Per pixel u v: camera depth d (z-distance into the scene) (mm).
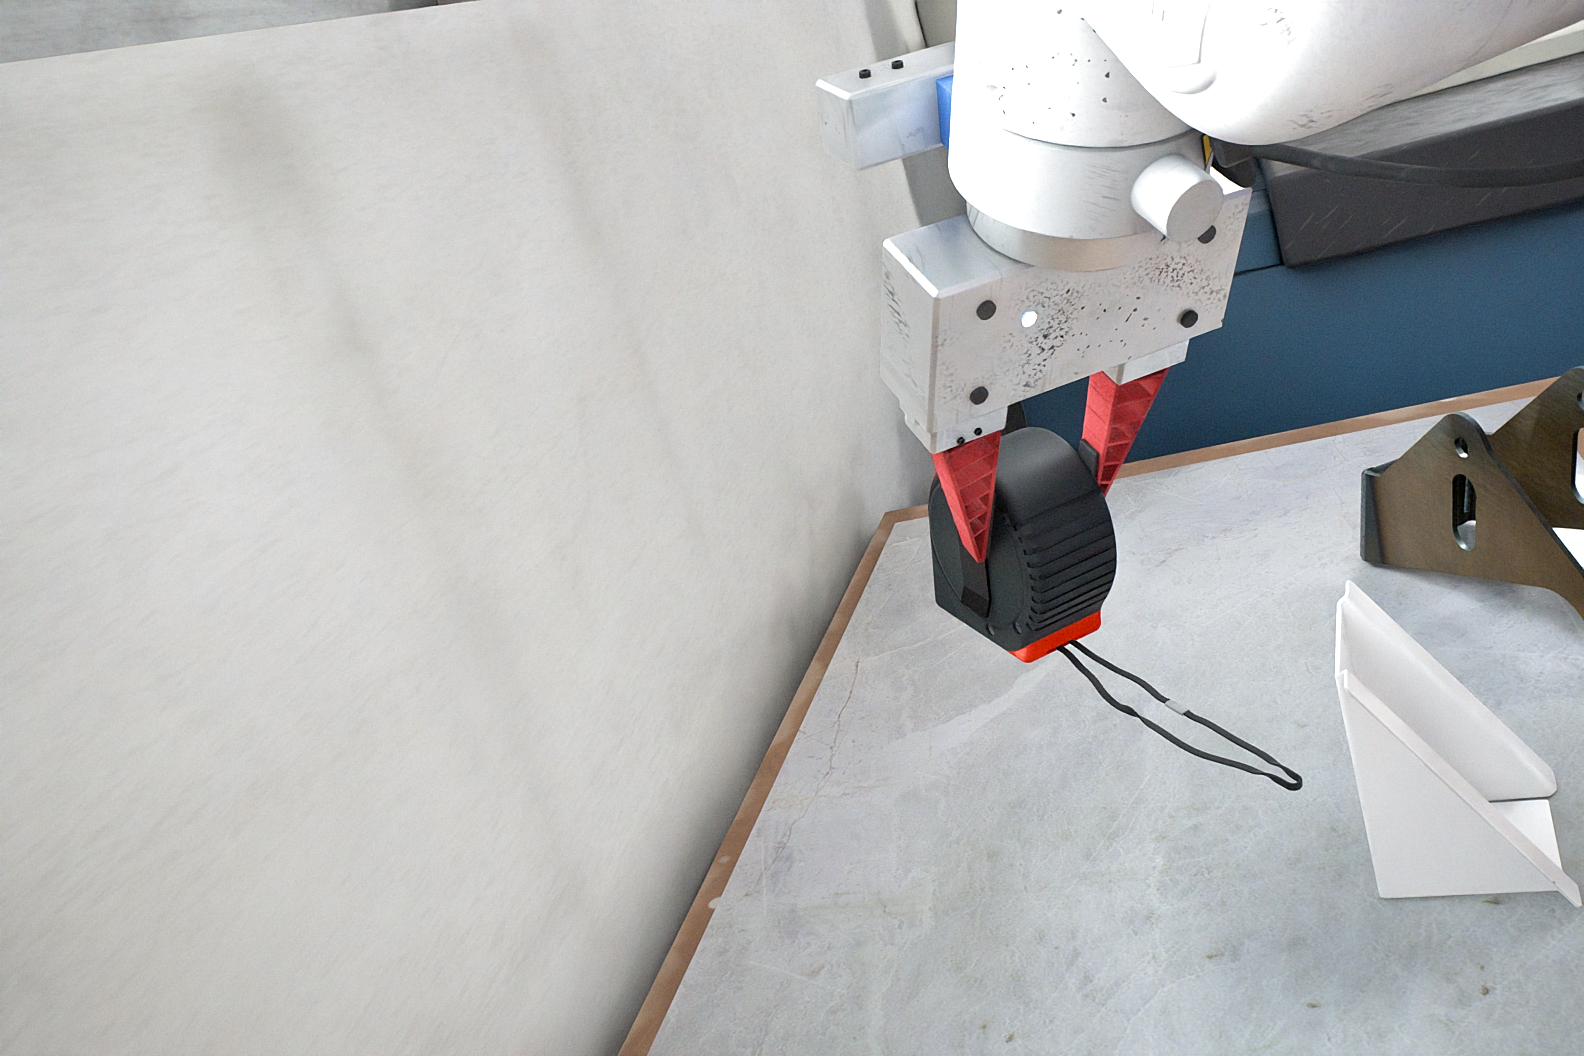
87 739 434
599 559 767
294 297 568
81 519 448
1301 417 1309
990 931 646
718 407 971
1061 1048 564
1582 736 647
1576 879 564
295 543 540
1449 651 747
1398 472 797
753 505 997
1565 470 778
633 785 755
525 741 664
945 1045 586
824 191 1321
